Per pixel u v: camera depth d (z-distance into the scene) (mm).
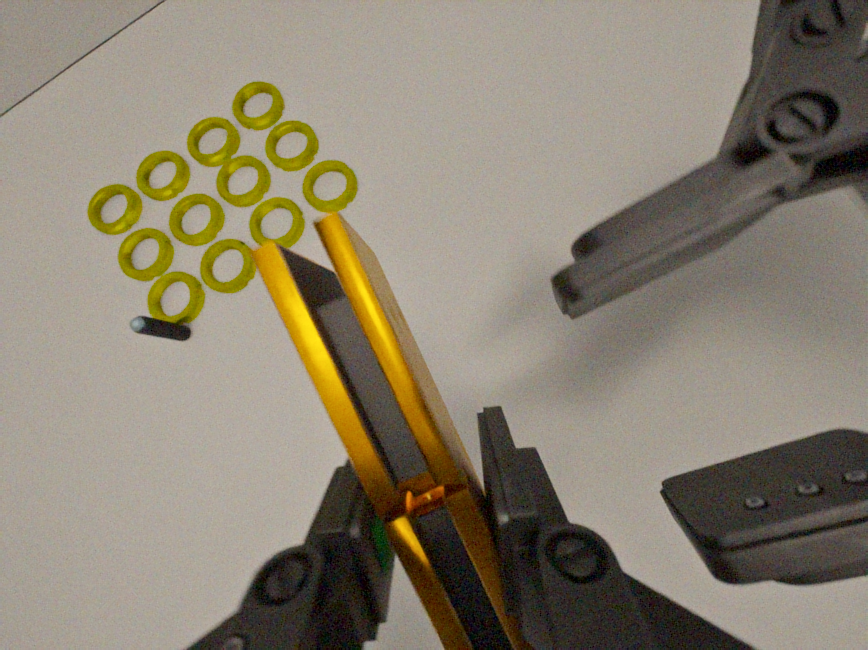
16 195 351
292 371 303
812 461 61
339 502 65
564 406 284
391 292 98
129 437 303
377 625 70
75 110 364
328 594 56
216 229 326
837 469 55
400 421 71
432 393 83
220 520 286
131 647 275
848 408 270
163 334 285
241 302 316
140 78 365
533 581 53
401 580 271
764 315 286
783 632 249
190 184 340
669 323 289
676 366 283
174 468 296
